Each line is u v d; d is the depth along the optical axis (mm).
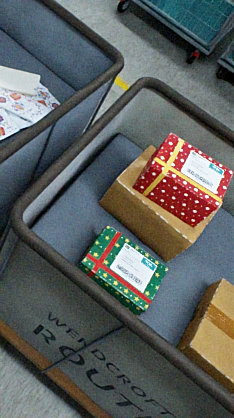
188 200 1000
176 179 983
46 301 978
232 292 1076
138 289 983
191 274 1155
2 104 1225
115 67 1165
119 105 1088
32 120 1216
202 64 2930
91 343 975
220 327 1013
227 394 756
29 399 1509
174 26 2749
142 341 824
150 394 953
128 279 990
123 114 1286
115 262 1005
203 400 821
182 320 1073
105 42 1214
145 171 1011
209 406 823
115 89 2542
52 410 1511
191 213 1025
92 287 794
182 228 1052
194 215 1025
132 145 1358
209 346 979
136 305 967
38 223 1108
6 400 1488
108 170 1274
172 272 1141
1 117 1199
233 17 2497
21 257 917
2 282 1094
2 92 1256
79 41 1274
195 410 872
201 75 2858
